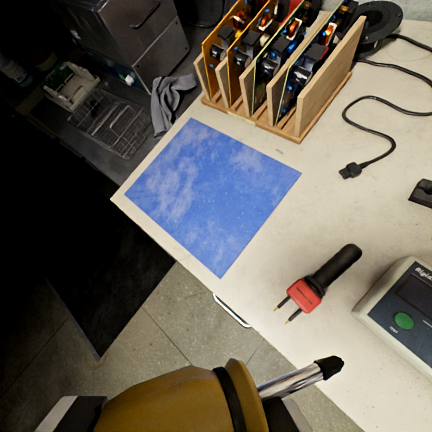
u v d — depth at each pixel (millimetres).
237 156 412
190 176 426
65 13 556
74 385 1157
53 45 851
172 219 403
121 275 1303
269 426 73
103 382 1121
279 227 347
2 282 1540
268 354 968
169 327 1125
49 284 1423
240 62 346
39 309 1380
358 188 334
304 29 378
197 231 381
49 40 849
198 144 448
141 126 555
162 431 62
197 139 453
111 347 1172
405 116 353
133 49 534
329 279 282
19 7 1049
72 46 827
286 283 316
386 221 309
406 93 366
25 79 794
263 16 348
